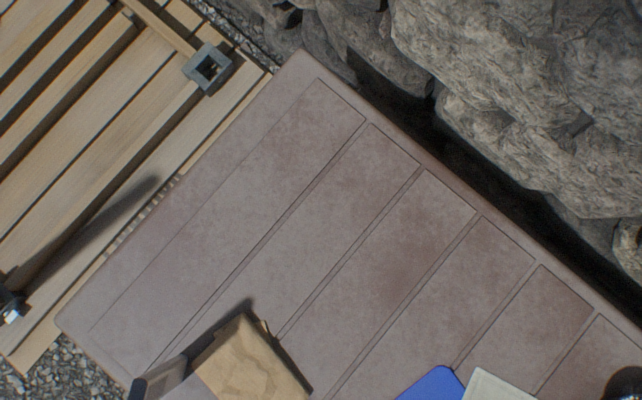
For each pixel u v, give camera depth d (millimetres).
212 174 810
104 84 1361
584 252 985
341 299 784
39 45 1353
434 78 991
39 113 1306
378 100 1148
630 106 564
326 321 780
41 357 1305
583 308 784
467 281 788
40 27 1333
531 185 932
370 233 797
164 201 805
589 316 785
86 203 1269
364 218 799
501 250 794
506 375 772
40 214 1321
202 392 768
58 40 1328
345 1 948
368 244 794
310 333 778
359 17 942
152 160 1338
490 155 956
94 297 787
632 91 535
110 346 776
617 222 905
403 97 1019
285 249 793
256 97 827
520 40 663
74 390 1296
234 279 788
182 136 1346
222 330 768
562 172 801
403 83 951
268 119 821
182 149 1342
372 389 769
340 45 1031
